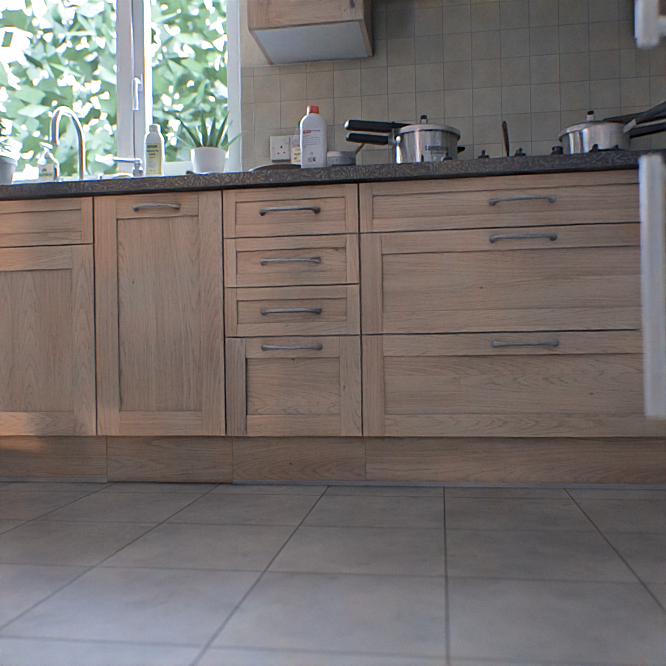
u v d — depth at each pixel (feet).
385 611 3.686
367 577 4.221
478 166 6.448
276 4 7.762
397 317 6.672
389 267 6.712
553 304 6.491
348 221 6.745
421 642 3.300
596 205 6.441
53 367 7.203
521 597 3.851
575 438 6.635
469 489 6.646
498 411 6.557
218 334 6.925
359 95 8.632
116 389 7.075
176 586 4.122
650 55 8.144
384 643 3.296
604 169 6.411
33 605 3.858
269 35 7.963
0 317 7.292
